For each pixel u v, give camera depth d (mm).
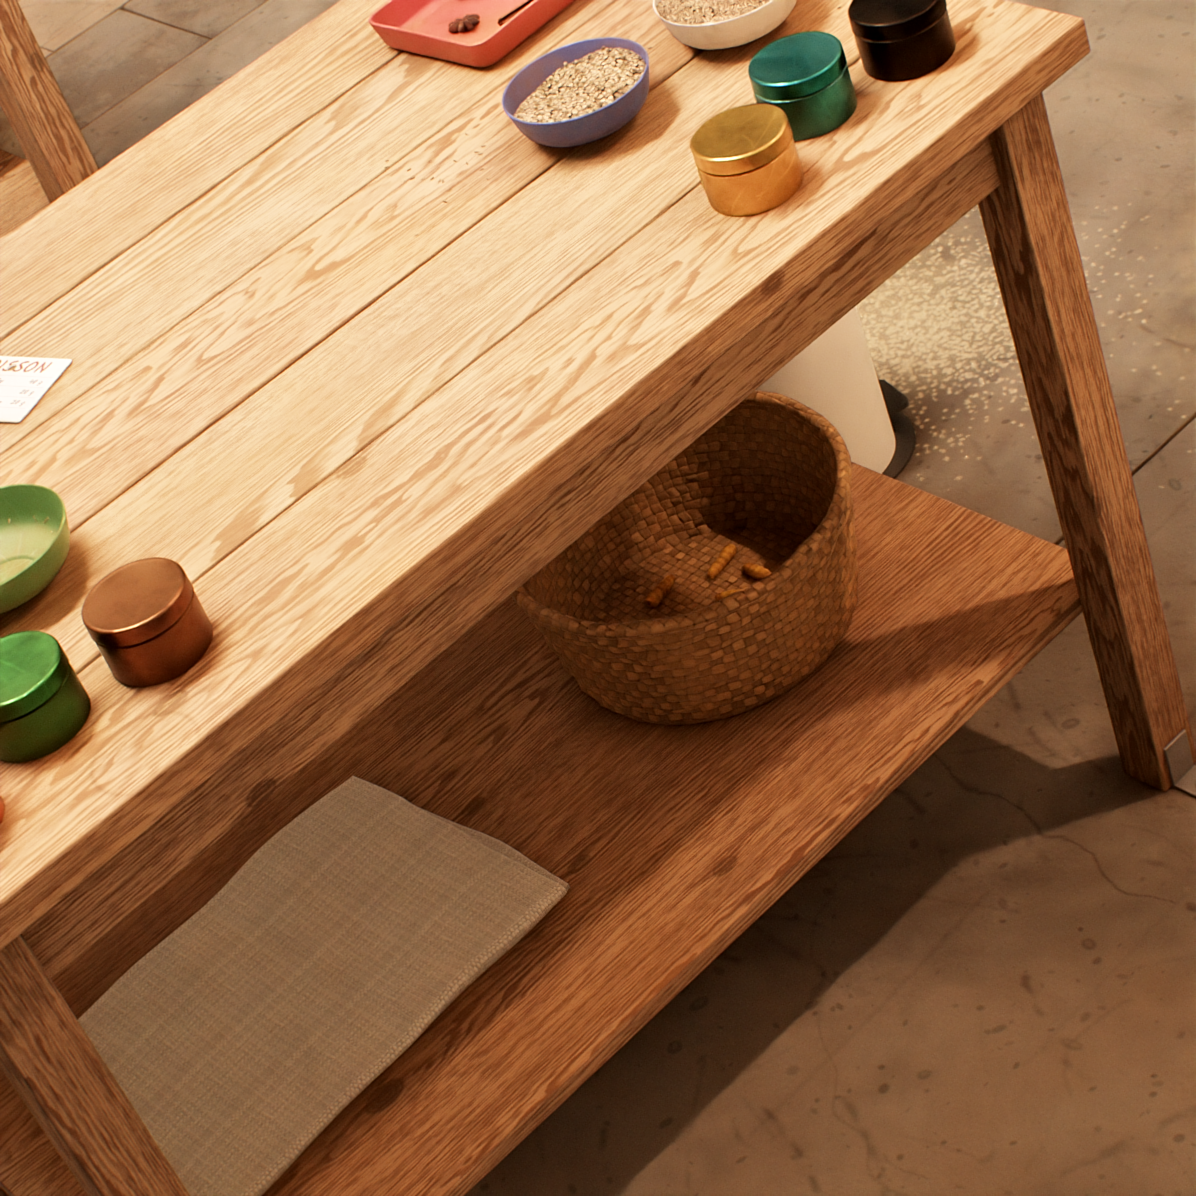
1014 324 2238
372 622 1795
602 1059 2213
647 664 2385
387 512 1856
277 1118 2229
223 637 1806
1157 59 3467
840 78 2036
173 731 1747
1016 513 2892
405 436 1918
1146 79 3440
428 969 2303
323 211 2190
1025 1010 2393
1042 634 2416
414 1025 2259
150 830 1787
